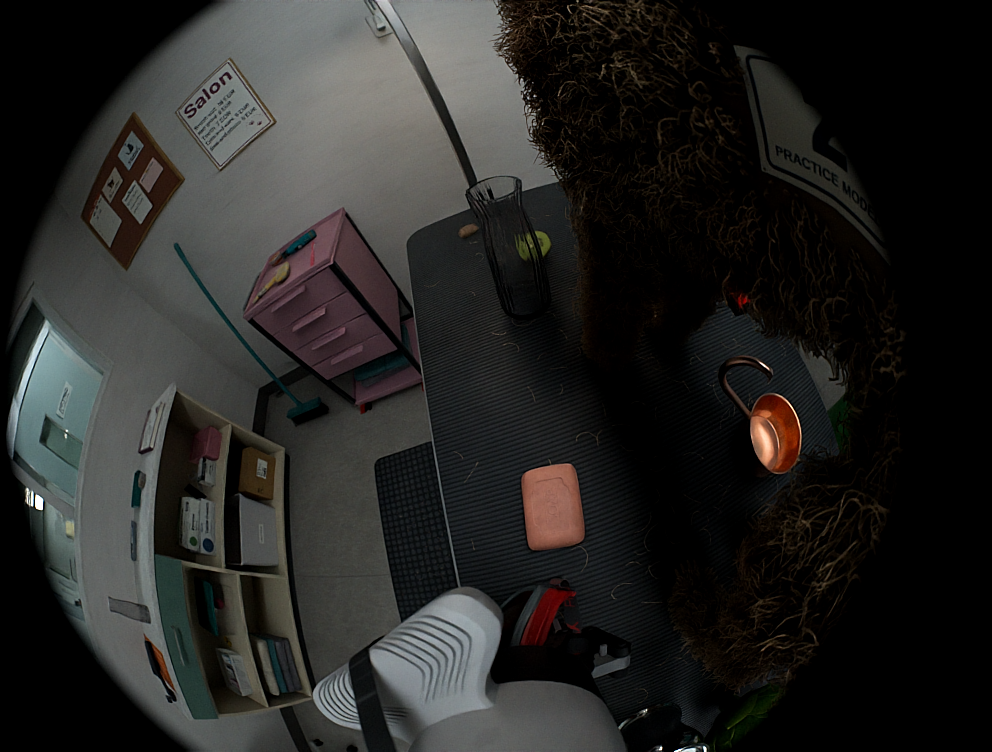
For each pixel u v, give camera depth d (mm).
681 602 183
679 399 311
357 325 1074
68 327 419
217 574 922
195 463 1142
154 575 480
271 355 1666
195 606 741
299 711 760
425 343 494
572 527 273
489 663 64
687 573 198
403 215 1161
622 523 277
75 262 388
